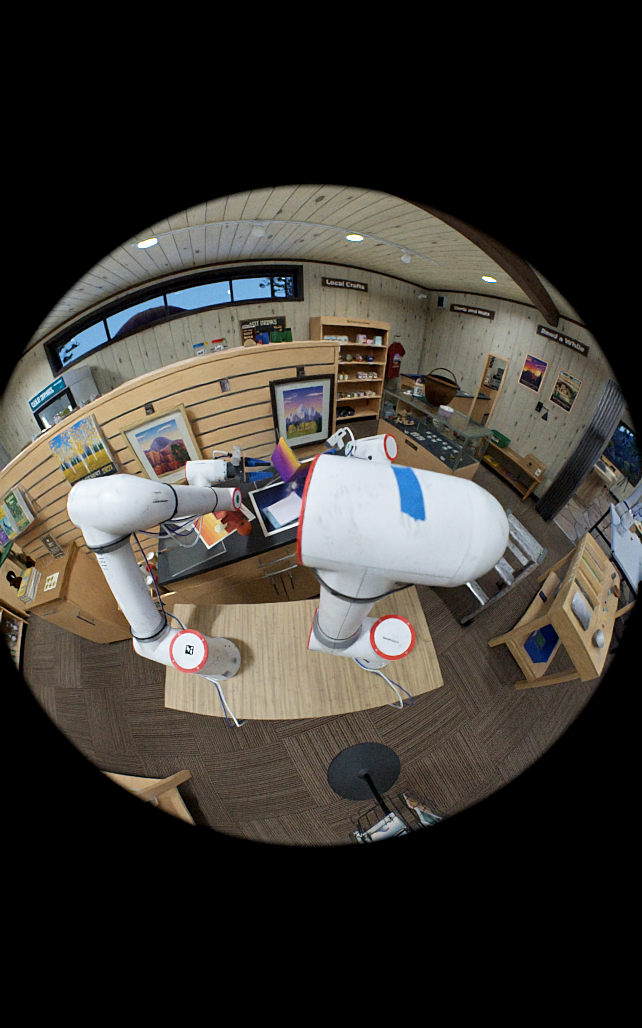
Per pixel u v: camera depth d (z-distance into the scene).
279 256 1.408
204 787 0.543
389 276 1.949
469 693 0.965
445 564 0.153
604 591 0.545
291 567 0.977
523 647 0.919
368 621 0.484
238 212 0.430
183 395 0.723
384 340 2.629
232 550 0.827
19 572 1.046
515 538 0.988
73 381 1.135
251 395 0.860
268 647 0.608
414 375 3.177
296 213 0.539
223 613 0.679
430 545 0.151
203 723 0.903
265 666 0.565
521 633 0.892
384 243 0.952
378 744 0.828
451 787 0.469
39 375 0.923
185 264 1.054
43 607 0.558
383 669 0.549
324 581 0.231
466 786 0.432
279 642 0.620
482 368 2.298
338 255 1.410
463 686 1.013
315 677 0.544
